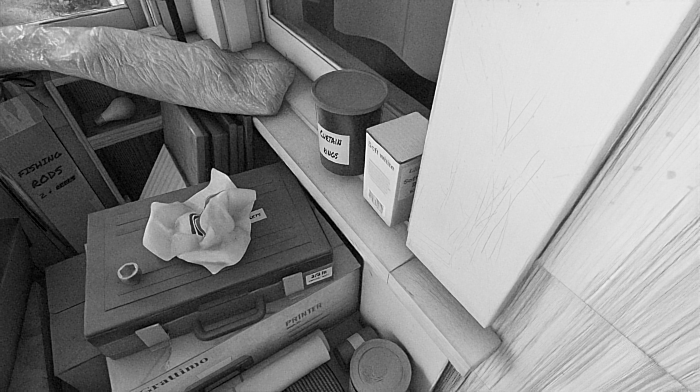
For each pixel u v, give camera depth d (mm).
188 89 832
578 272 347
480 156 360
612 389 376
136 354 629
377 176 556
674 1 199
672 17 202
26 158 885
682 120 240
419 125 543
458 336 489
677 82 235
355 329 857
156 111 1071
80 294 979
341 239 871
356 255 831
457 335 490
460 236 437
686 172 249
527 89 291
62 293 981
